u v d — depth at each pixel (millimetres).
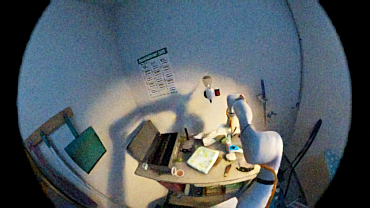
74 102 306
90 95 433
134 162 681
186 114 884
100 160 384
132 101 873
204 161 599
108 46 581
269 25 415
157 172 615
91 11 272
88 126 382
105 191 285
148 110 933
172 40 637
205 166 554
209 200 762
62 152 148
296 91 572
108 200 253
